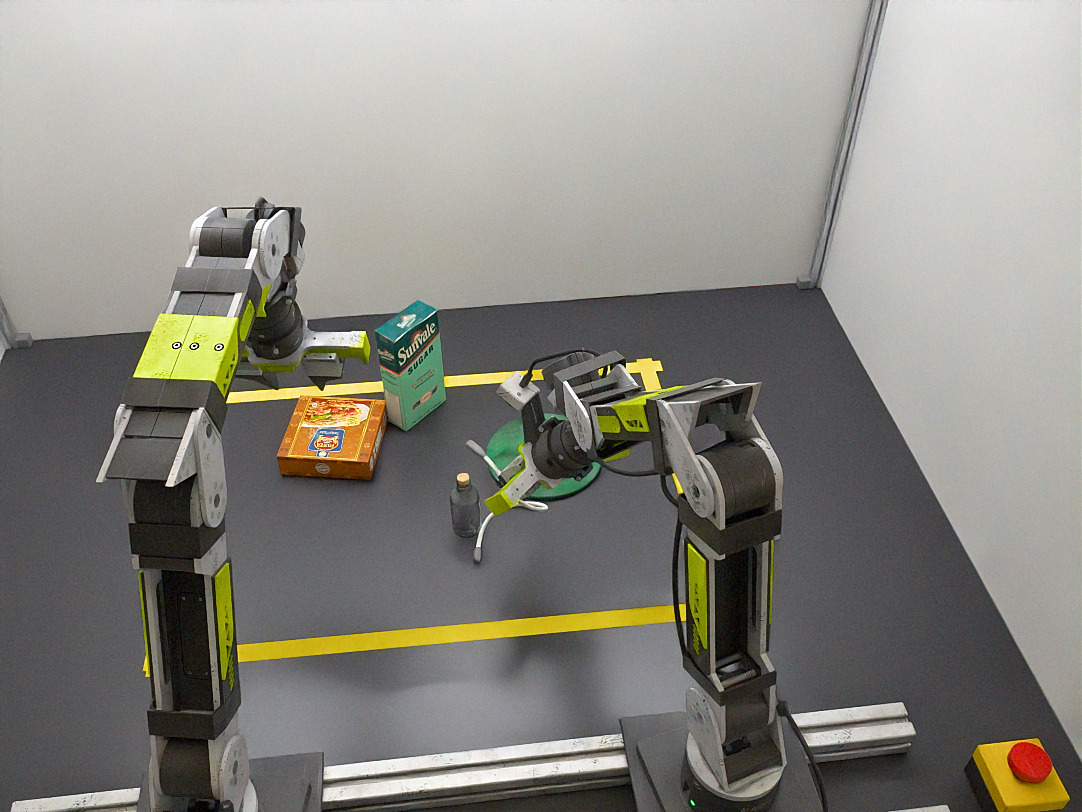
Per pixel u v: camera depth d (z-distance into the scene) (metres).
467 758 1.053
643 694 1.152
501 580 1.273
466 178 1.526
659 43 1.416
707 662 0.884
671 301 1.705
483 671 1.176
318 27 1.344
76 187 1.460
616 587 1.264
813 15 1.414
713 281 1.718
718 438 1.460
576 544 1.316
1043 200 1.075
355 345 1.047
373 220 1.557
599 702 1.145
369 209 1.543
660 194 1.586
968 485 1.284
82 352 1.611
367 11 1.337
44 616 1.235
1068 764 1.087
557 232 1.612
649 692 1.154
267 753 1.101
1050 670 1.135
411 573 1.282
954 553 1.302
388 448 1.448
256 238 0.897
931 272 1.335
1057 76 1.034
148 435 0.775
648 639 1.207
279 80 1.387
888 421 1.485
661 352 1.605
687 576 0.872
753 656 0.922
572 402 1.030
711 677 0.893
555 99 1.455
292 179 1.492
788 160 1.572
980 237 1.207
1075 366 1.044
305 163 1.477
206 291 0.865
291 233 0.966
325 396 1.531
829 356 1.596
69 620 1.231
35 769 1.088
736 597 0.907
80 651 1.198
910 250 1.389
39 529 1.338
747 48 1.436
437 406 1.509
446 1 1.340
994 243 1.177
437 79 1.413
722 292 1.723
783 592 1.257
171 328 0.838
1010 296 1.153
